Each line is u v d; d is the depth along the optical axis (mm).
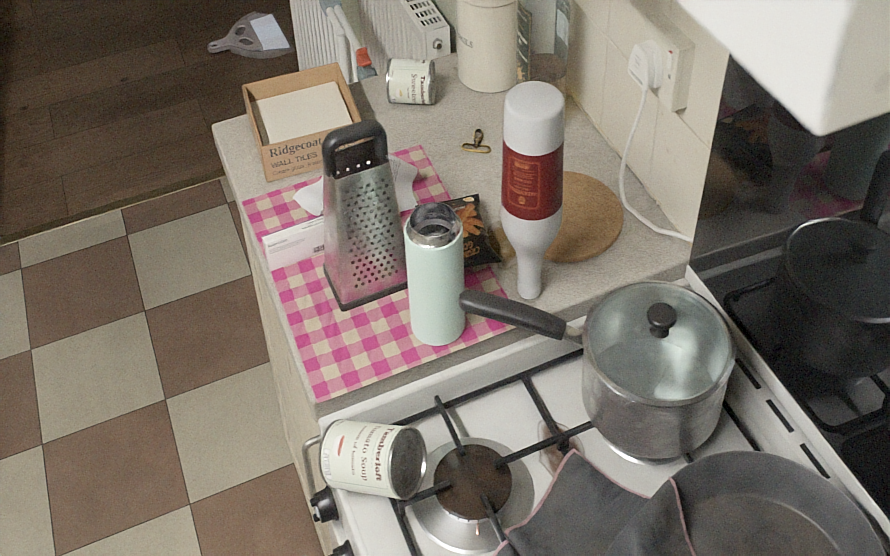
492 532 1164
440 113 1660
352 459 1148
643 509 1081
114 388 2496
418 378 1315
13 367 2555
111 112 3293
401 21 2243
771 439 1230
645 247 1425
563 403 1292
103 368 2542
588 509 1167
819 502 1104
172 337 2605
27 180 3068
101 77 3434
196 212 2937
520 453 1195
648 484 1205
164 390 2485
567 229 1443
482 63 1658
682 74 1303
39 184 3053
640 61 1322
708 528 1112
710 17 435
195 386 2490
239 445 2363
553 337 1209
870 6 357
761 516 1119
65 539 2209
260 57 3471
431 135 1620
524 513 1181
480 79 1678
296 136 1574
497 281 1389
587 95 1622
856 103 385
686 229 1428
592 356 1165
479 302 1216
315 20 2453
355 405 1249
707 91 1285
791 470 1116
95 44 3577
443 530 1169
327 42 2377
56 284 2755
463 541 1158
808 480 1108
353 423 1183
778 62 398
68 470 2333
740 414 1270
